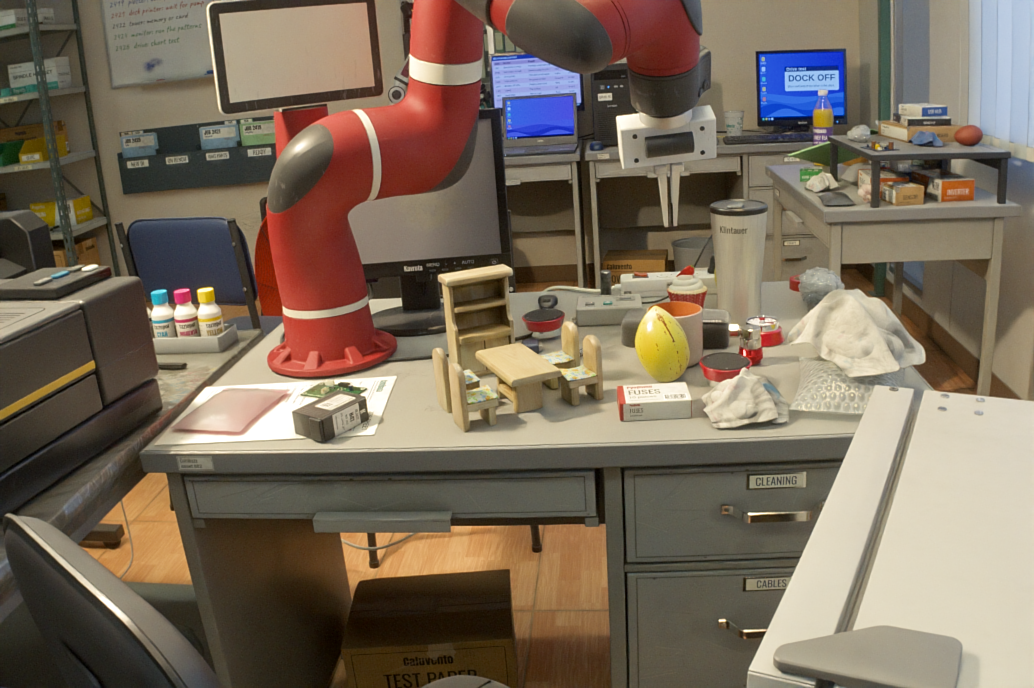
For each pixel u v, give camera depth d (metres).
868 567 0.617
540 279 4.740
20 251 2.044
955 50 2.995
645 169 3.834
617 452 1.058
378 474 1.131
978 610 0.525
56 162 4.329
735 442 1.040
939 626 0.516
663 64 0.969
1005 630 0.502
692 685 1.182
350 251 1.364
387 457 1.090
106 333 1.119
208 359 1.478
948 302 3.252
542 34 0.890
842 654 0.490
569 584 2.073
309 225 1.283
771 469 1.073
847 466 0.730
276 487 1.148
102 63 4.614
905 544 0.608
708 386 1.204
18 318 1.017
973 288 2.997
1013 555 0.577
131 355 1.168
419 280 1.568
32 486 0.991
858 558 0.599
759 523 1.097
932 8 3.177
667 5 0.914
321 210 1.271
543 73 4.168
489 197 1.509
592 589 2.046
